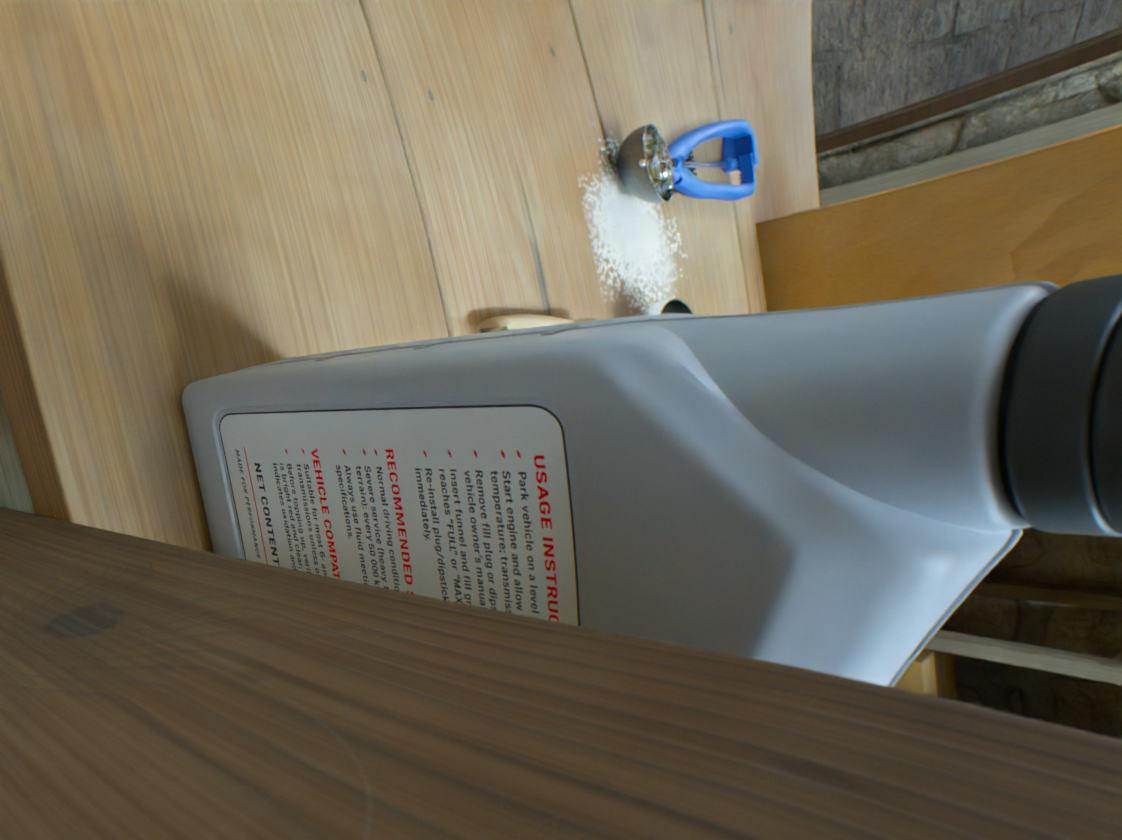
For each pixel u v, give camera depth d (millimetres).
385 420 213
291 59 331
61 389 288
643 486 146
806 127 633
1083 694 1782
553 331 181
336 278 344
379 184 356
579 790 68
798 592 121
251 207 322
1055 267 465
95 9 287
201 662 128
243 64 319
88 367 292
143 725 111
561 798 68
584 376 153
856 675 121
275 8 327
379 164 356
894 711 63
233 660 125
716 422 132
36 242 281
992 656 1561
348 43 347
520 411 172
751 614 128
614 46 467
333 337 344
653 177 464
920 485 109
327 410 233
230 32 316
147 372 303
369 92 353
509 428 176
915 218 498
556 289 425
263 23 324
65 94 284
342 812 79
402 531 218
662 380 140
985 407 102
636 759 69
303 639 126
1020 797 54
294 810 82
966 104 1691
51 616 171
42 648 153
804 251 554
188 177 308
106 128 292
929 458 107
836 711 65
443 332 377
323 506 247
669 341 146
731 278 555
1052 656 1506
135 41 296
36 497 317
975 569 115
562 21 437
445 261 378
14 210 277
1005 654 1546
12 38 273
